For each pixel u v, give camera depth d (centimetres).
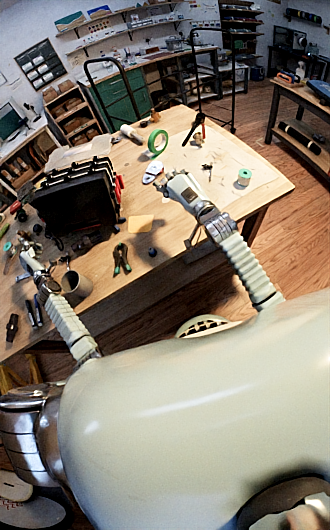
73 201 58.7
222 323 69.9
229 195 69.9
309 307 9.3
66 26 87.2
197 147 81.0
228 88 221.0
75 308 69.4
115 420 6.4
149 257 69.1
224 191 70.9
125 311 129.6
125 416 6.4
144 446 5.4
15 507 58.6
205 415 5.7
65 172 62.8
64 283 64.3
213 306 143.0
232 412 5.4
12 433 10.7
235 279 145.2
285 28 109.1
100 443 5.9
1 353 71.3
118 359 12.5
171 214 72.4
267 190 67.5
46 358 157.8
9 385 109.6
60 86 142.2
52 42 102.0
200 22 125.4
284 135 149.7
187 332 78.7
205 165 73.8
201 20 123.0
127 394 7.4
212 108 215.8
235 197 69.1
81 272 73.3
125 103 182.4
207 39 156.7
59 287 58.0
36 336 69.7
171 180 51.2
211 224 44.1
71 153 66.9
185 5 96.2
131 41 140.0
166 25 126.4
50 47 106.6
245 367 6.7
